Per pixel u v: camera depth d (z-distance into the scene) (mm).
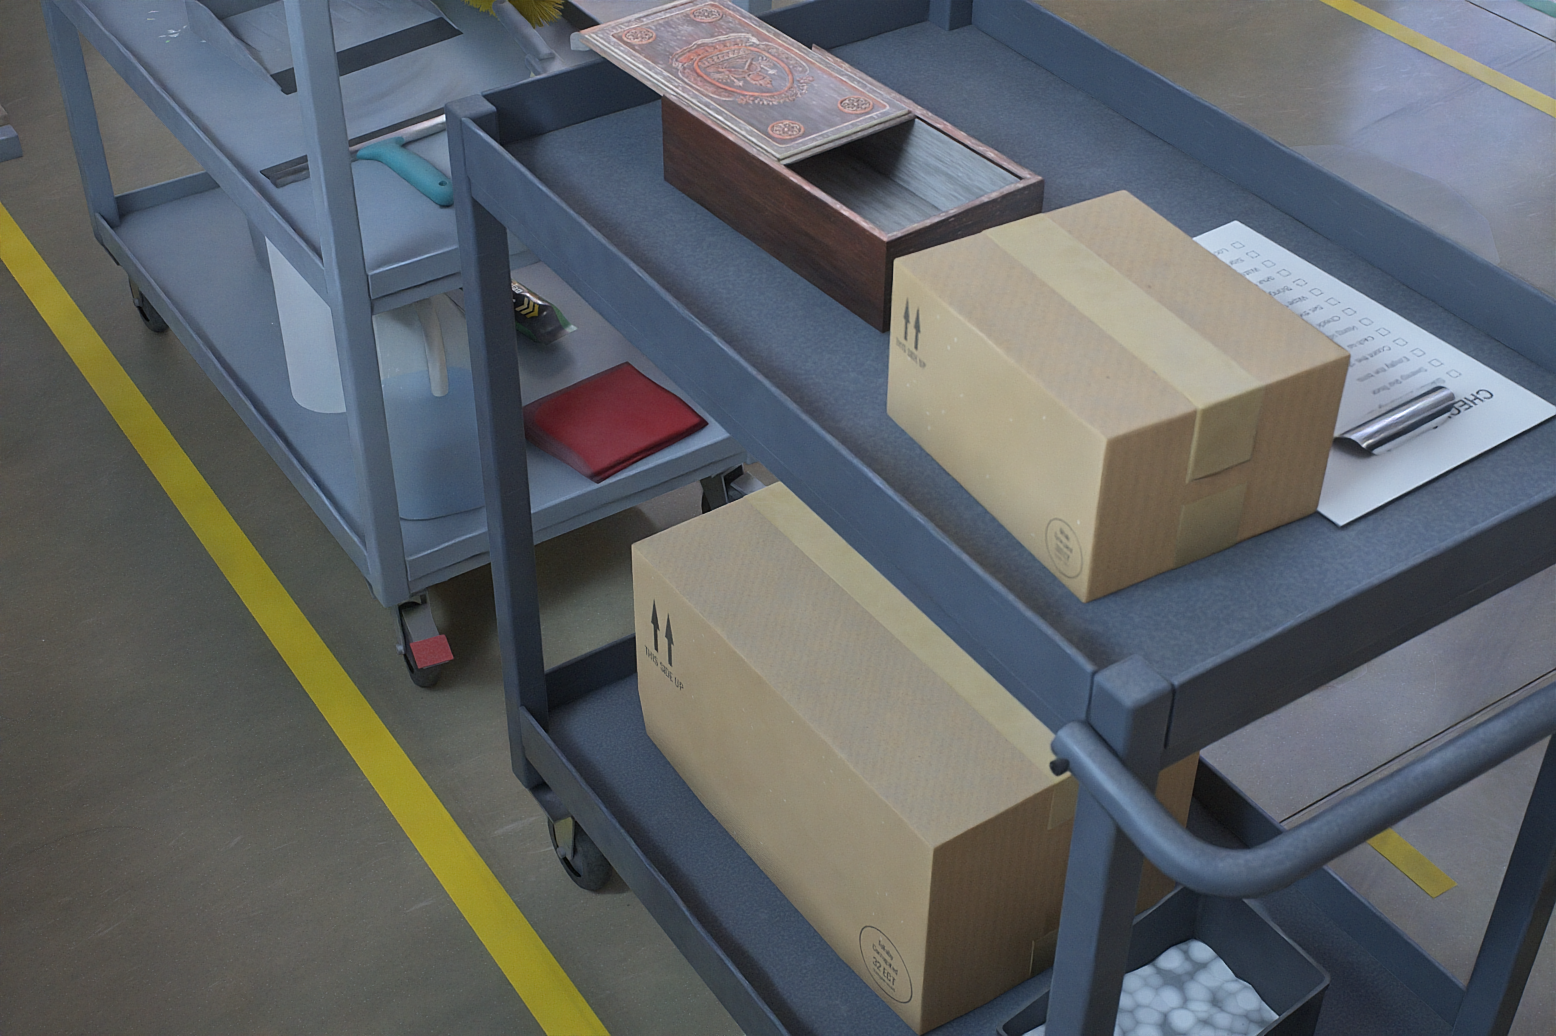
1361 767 2257
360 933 2064
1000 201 1446
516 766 2031
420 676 2294
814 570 1828
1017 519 1254
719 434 2455
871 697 1702
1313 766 2258
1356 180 3266
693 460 2389
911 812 1602
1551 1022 1993
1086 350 1213
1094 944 1198
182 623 2423
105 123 3374
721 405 1366
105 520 2572
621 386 2498
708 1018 1986
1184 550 1236
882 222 1547
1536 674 2377
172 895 2101
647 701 1956
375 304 2025
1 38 3611
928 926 1631
